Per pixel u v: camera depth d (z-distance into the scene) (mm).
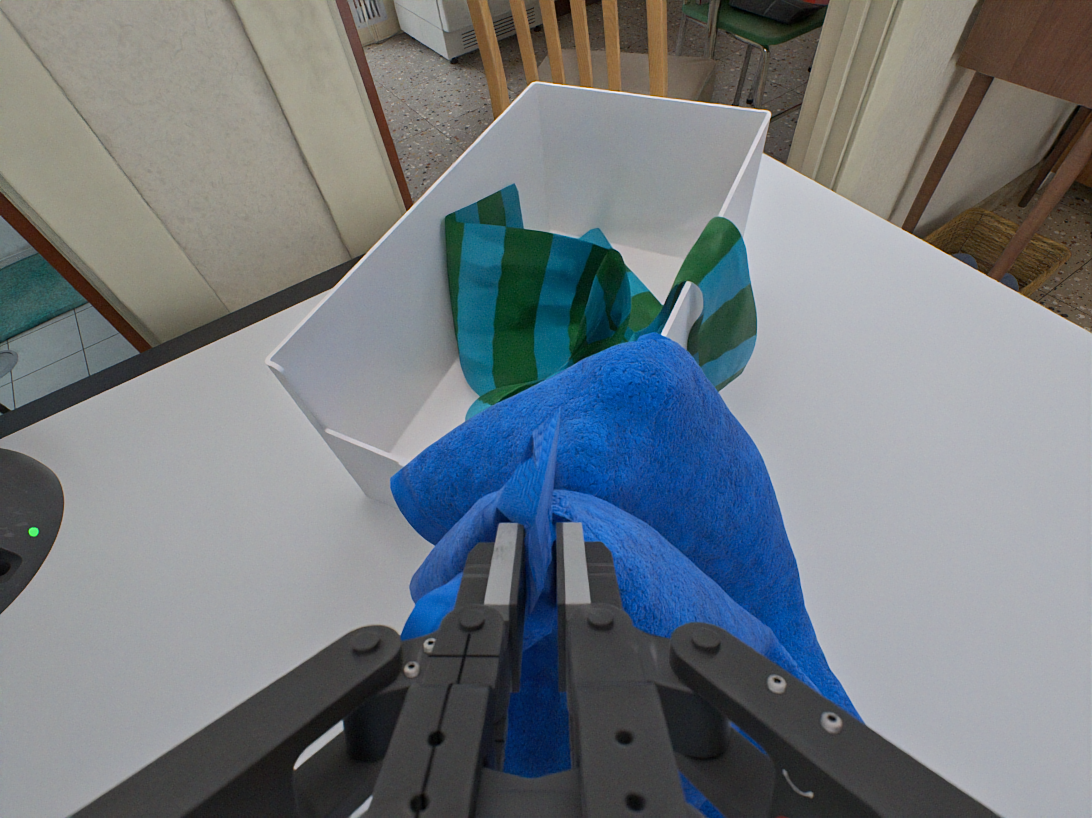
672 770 71
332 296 289
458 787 69
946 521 326
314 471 386
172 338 517
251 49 424
